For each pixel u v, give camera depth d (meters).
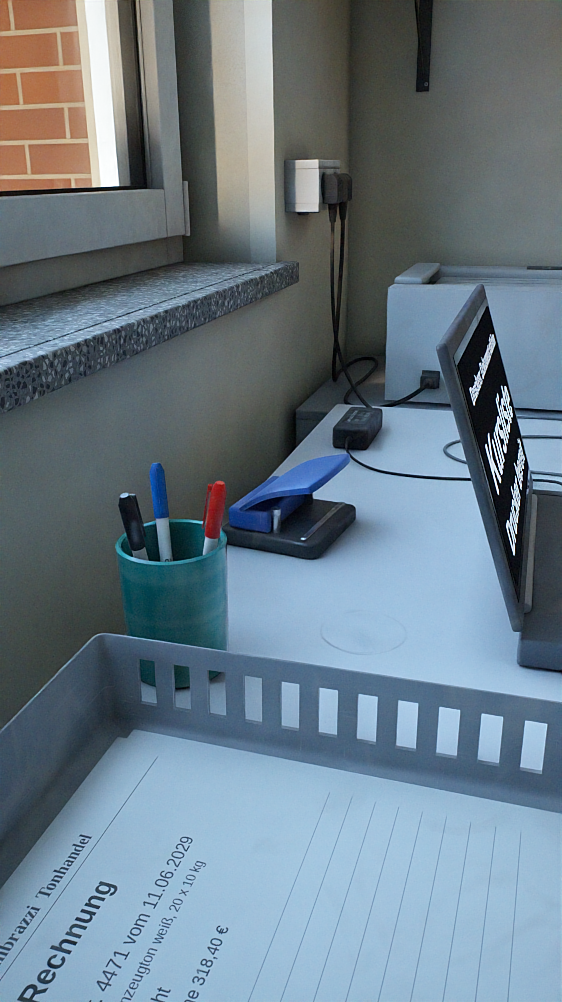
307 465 0.847
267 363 1.286
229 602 0.715
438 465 1.037
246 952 0.387
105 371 0.804
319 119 1.437
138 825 0.464
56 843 0.452
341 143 1.599
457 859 0.438
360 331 1.784
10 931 0.400
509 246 1.639
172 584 0.560
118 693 0.552
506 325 1.314
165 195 1.184
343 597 0.720
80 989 0.371
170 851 0.446
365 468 1.031
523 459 0.828
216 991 0.369
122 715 0.556
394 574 0.759
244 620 0.685
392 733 0.500
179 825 0.463
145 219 1.132
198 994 0.368
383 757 0.508
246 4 1.163
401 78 1.591
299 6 1.273
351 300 1.767
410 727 0.551
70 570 0.776
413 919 0.403
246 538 0.811
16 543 0.688
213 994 0.368
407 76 1.586
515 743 0.479
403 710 0.568
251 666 0.515
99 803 0.481
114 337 0.753
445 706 0.484
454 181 1.627
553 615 0.637
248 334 1.189
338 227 1.638
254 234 1.273
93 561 0.816
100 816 0.471
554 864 0.433
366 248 1.720
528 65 1.523
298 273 1.295
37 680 0.739
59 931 0.400
